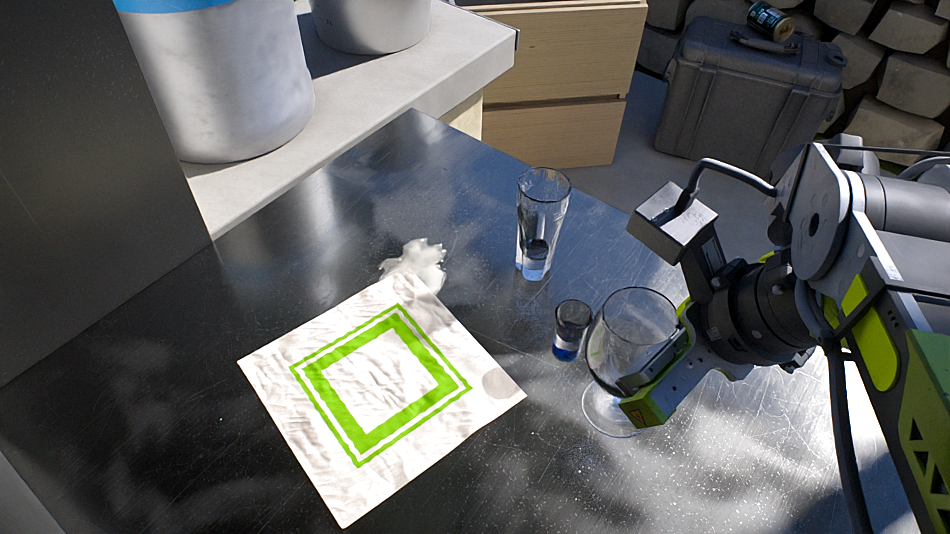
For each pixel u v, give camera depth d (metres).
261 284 0.768
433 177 0.907
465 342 0.716
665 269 0.798
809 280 0.297
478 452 0.629
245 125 0.886
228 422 0.644
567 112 1.956
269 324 0.728
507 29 1.202
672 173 2.125
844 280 0.266
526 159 2.073
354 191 0.884
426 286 0.768
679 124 2.077
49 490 0.591
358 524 0.579
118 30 0.586
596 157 2.116
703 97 1.974
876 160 0.367
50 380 0.671
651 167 2.144
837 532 0.581
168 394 0.664
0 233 0.586
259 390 0.669
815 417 0.661
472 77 1.156
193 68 0.801
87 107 0.597
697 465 0.624
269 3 0.813
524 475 0.614
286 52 0.879
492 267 0.794
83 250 0.667
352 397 0.666
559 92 1.895
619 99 1.966
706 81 1.932
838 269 0.274
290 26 0.876
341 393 0.669
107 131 0.625
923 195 0.273
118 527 0.570
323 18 1.096
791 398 0.676
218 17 0.767
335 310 0.742
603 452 0.631
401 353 0.704
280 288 0.764
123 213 0.685
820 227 0.290
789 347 0.368
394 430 0.641
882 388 0.212
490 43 1.165
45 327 0.673
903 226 0.267
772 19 1.854
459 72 1.114
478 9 1.678
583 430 0.647
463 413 0.653
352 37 1.099
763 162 2.052
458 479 0.610
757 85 1.877
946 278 0.235
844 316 0.252
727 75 1.892
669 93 2.025
